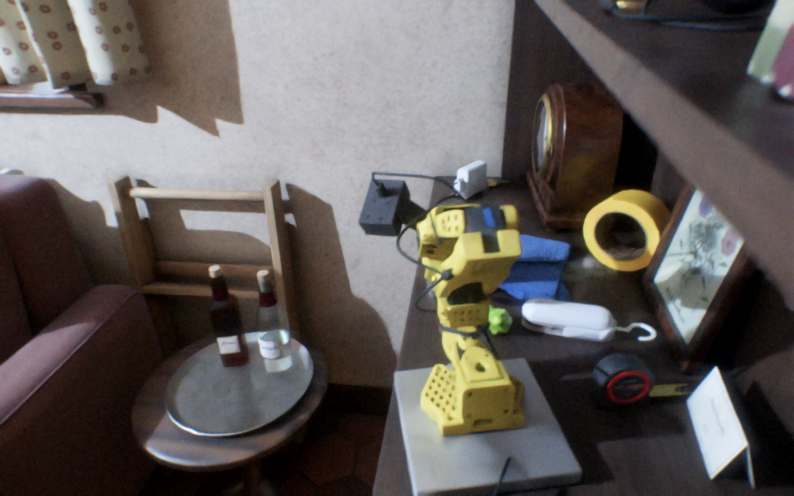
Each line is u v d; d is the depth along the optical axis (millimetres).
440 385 577
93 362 1064
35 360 996
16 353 1037
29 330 1097
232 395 1100
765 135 148
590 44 334
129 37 1064
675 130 187
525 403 572
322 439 1559
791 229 119
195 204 1351
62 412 988
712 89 192
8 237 1032
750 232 135
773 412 540
